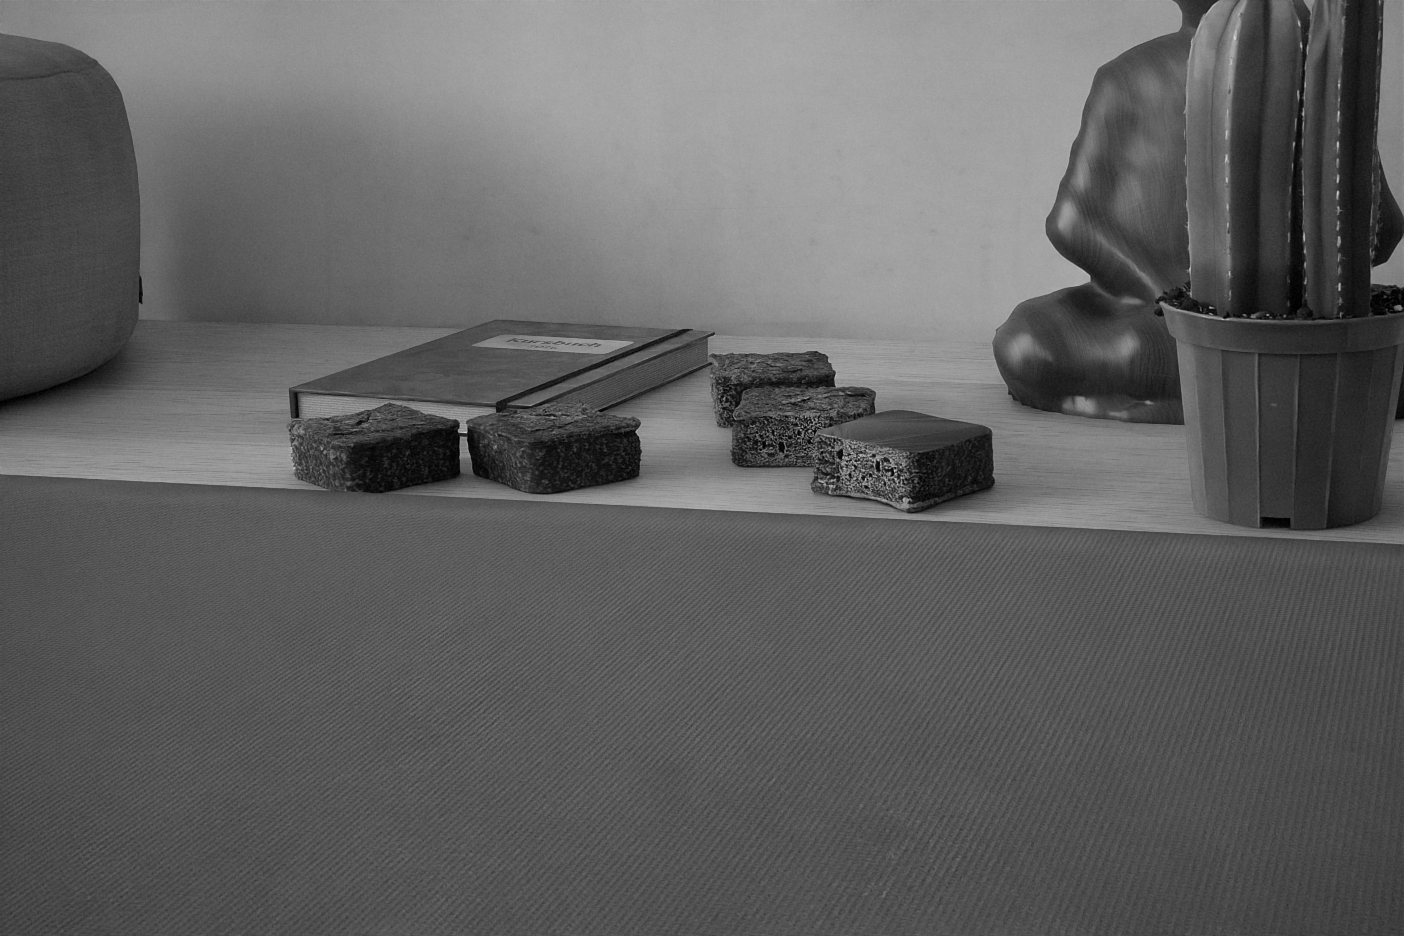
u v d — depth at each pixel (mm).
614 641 834
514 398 1172
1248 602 856
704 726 747
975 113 1368
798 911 610
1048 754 714
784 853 647
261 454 1154
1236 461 964
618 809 681
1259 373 946
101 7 1521
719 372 1183
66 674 817
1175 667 788
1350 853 635
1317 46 919
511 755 727
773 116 1405
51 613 888
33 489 1079
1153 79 1178
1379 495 980
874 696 769
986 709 754
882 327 1414
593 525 988
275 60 1493
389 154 1484
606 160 1442
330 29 1477
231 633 857
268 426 1215
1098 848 643
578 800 689
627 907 616
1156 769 699
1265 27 931
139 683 805
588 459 1068
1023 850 644
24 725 767
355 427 1082
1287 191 940
